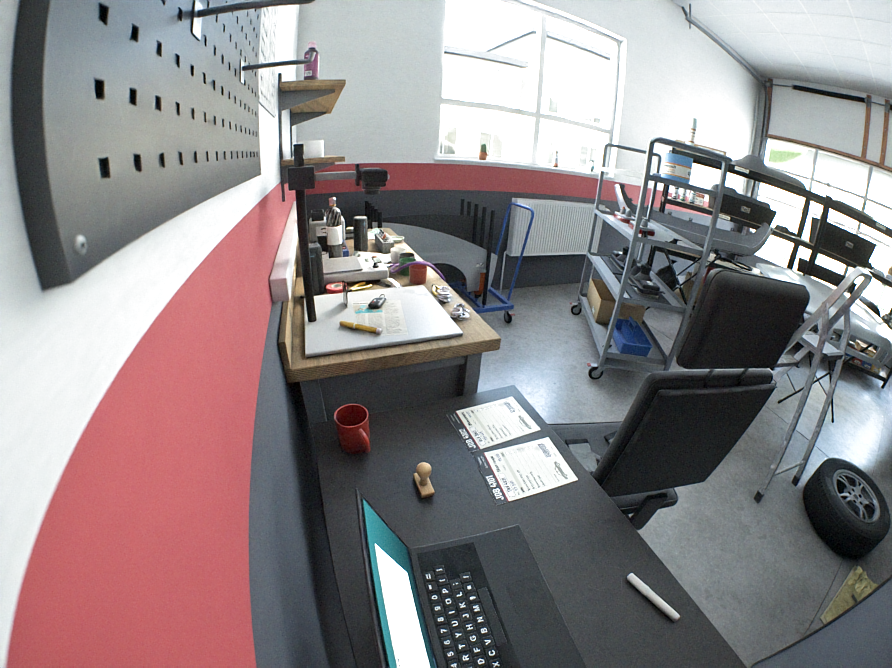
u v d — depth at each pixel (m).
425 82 2.502
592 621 0.440
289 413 0.798
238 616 0.191
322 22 1.981
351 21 2.050
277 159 1.038
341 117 2.431
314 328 0.969
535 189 3.338
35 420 0.069
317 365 0.835
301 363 0.837
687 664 0.329
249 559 0.266
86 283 0.111
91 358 0.112
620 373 2.431
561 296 3.706
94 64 0.074
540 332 2.947
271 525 0.385
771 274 2.164
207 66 0.223
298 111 1.566
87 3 0.052
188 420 0.219
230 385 0.351
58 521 0.066
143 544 0.117
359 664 0.377
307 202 2.667
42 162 0.062
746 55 3.158
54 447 0.076
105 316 0.128
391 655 0.270
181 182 0.201
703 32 2.736
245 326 0.468
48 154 0.062
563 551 0.573
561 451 0.812
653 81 3.123
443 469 0.758
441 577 0.515
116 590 0.082
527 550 0.565
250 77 0.424
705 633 0.370
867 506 0.877
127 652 0.067
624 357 2.231
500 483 0.725
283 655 0.241
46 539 0.056
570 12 2.478
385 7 2.066
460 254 2.623
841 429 1.670
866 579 0.615
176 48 0.151
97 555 0.080
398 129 2.635
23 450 0.059
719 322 0.517
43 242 0.073
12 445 0.054
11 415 0.057
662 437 0.676
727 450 0.738
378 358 0.888
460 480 0.732
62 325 0.092
